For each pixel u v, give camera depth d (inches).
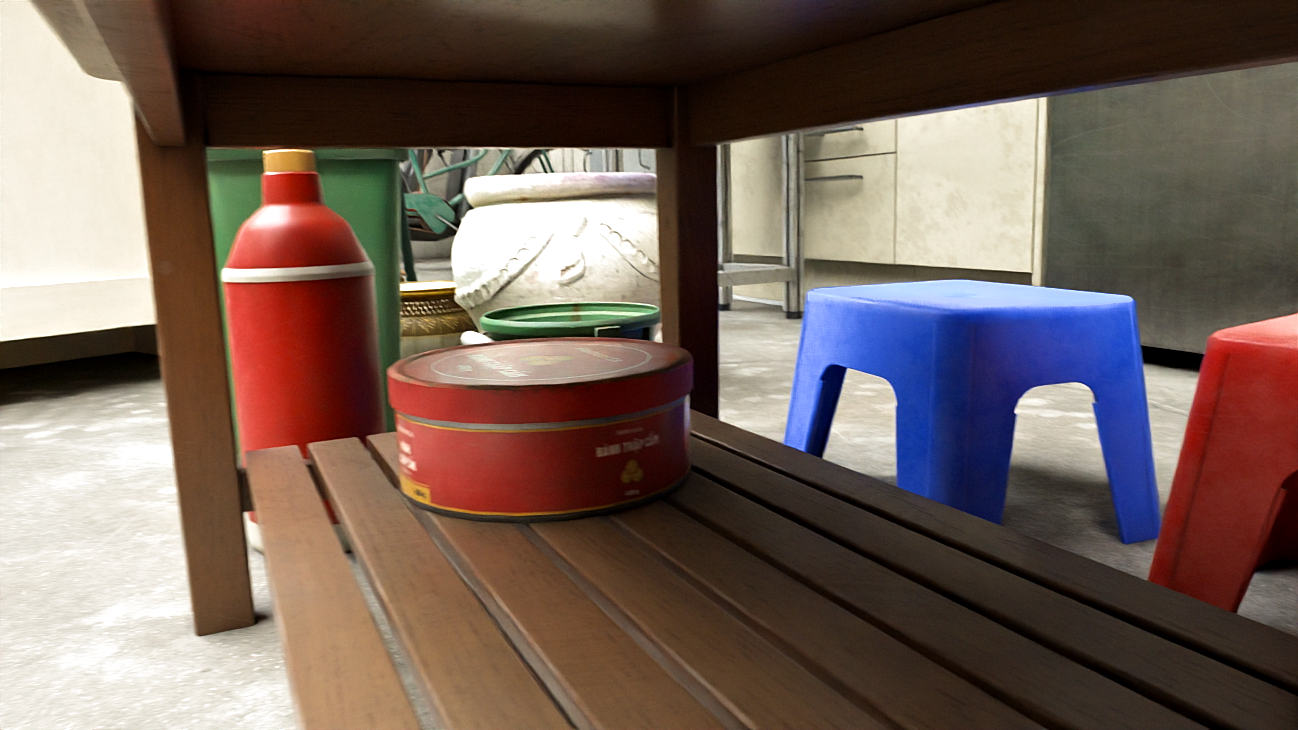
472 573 16.94
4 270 58.12
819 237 94.67
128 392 63.20
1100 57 16.11
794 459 23.69
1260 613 24.82
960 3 18.23
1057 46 16.89
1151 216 59.29
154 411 56.46
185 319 24.00
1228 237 54.77
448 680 12.87
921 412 28.70
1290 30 13.22
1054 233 66.48
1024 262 70.64
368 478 23.05
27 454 46.47
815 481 21.76
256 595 28.13
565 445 19.13
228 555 25.40
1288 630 23.77
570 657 13.46
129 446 47.62
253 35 19.30
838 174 90.74
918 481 28.73
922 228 80.62
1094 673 12.50
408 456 20.60
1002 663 12.87
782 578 16.11
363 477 23.15
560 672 13.02
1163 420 46.82
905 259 83.04
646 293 54.15
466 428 19.21
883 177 84.66
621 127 29.26
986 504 28.14
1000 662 12.90
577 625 14.50
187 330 24.06
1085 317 29.18
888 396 54.75
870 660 13.10
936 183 78.48
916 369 29.01
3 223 57.86
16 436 50.61
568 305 41.29
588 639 14.01
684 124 29.74
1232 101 53.69
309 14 17.53
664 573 16.49
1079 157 63.87
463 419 19.05
